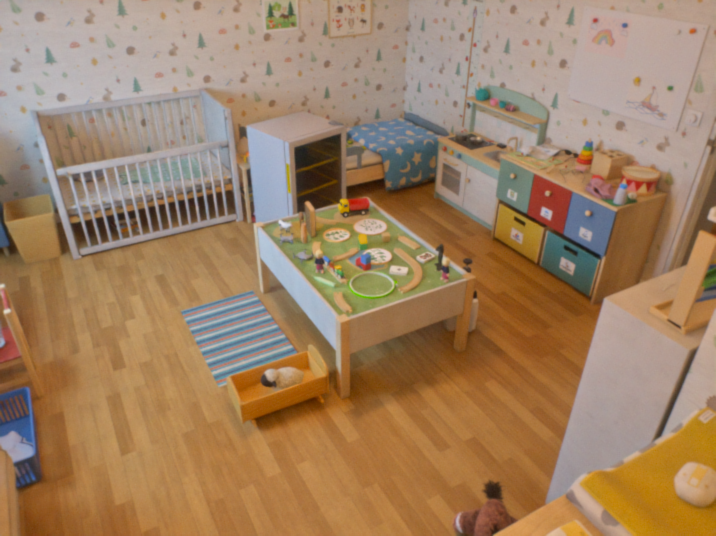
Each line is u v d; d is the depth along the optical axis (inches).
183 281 146.84
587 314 134.48
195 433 104.12
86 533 87.43
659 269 137.73
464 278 113.78
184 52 169.70
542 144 154.22
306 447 101.35
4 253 159.07
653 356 64.57
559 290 142.98
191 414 108.05
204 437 103.32
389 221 135.77
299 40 184.97
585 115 145.56
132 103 167.50
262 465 98.08
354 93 203.83
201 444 101.97
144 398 111.62
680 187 127.70
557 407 109.36
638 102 131.30
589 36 138.09
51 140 163.47
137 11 158.72
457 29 179.36
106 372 117.94
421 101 205.96
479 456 99.59
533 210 145.84
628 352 67.54
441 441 102.42
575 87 145.47
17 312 135.66
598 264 132.85
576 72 144.04
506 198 153.59
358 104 206.73
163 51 166.78
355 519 89.34
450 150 173.27
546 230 146.32
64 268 152.32
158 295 141.52
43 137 138.06
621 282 139.26
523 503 91.68
